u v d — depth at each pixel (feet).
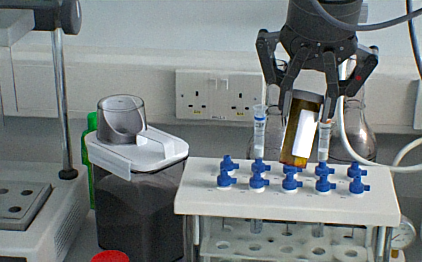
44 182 3.671
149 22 4.022
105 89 4.019
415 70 3.782
